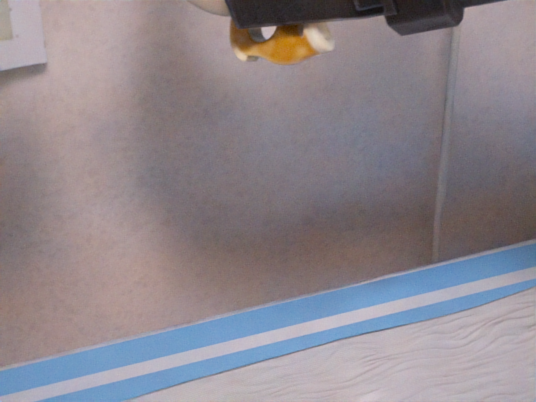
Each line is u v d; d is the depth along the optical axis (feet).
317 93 2.595
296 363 2.448
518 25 2.665
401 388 2.393
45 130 2.418
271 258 2.869
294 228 2.831
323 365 2.443
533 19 2.668
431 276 2.666
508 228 3.092
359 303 2.597
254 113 2.571
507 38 2.678
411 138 2.774
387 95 2.666
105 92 2.409
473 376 2.419
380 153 2.771
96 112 2.432
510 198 3.021
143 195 2.612
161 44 2.381
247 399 2.369
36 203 2.527
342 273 2.987
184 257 2.771
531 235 3.141
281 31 1.468
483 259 2.712
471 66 2.695
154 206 2.642
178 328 2.539
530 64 2.752
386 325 2.543
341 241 2.913
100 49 2.341
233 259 2.828
